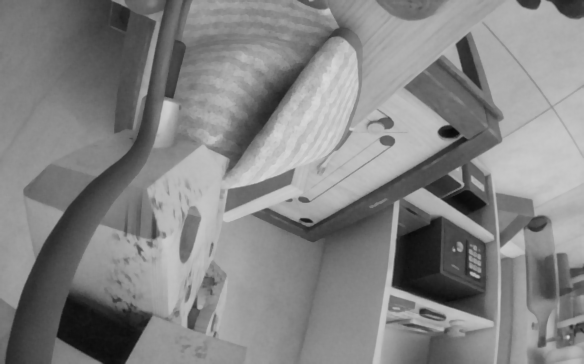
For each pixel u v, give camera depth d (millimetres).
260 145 145
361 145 645
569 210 1369
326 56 164
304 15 182
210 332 88
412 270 1016
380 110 560
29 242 628
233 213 462
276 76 185
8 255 579
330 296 896
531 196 1372
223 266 887
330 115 177
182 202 62
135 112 712
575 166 1122
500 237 1685
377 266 781
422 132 576
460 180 1094
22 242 616
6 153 662
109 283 54
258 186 428
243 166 141
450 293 1039
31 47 583
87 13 786
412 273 1009
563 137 1030
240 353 53
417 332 1074
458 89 491
